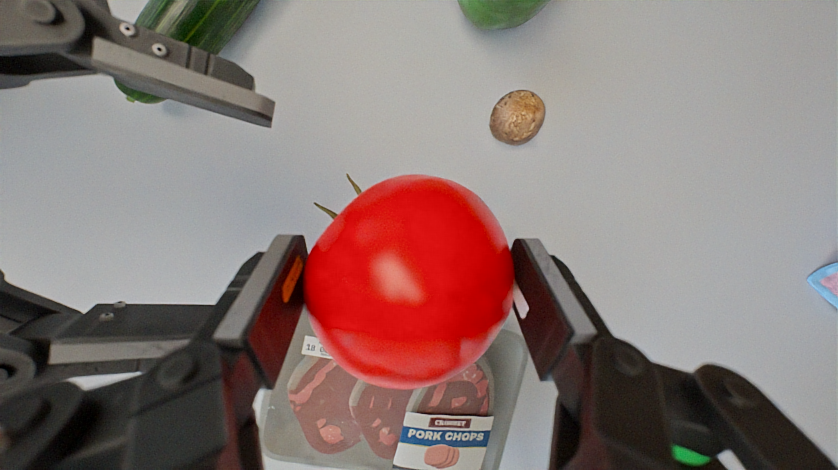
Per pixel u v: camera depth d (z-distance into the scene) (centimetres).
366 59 25.3
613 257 29.0
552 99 26.9
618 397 5.2
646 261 29.4
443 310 7.0
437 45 25.6
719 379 5.6
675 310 30.2
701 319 30.5
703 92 27.8
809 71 28.4
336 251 7.4
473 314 7.3
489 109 26.6
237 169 25.6
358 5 24.8
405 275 6.8
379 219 7.4
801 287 30.9
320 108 25.5
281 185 26.0
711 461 6.1
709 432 5.3
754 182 29.2
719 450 5.5
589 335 6.5
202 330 6.2
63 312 8.5
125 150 24.8
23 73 7.4
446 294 7.0
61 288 25.6
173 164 25.2
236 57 24.6
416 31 25.4
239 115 8.9
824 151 29.4
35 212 24.8
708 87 27.8
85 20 6.6
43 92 23.9
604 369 5.6
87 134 24.4
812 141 29.2
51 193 24.7
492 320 7.8
